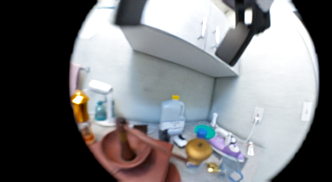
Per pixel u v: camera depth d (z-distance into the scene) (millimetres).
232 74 520
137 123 318
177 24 217
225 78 650
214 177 88
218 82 722
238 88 505
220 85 688
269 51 298
